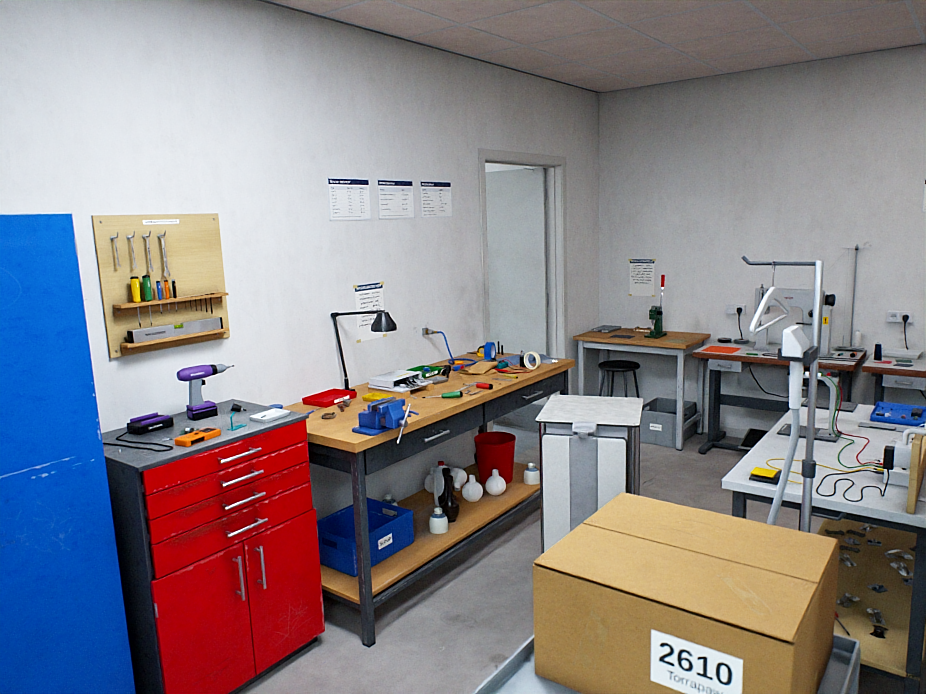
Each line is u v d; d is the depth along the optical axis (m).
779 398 5.149
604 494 2.855
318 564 2.841
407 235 3.898
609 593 1.228
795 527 3.818
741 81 4.957
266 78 3.074
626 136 5.529
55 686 2.137
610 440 2.807
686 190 5.314
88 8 2.459
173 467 2.289
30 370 2.013
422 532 3.474
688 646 1.152
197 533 2.380
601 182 5.719
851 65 4.542
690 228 5.342
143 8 2.615
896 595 2.650
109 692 2.277
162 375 2.788
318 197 3.363
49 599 2.103
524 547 3.703
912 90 4.369
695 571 1.258
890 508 2.160
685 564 1.284
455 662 2.761
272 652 2.683
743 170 5.045
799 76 4.733
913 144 4.411
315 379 3.436
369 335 3.715
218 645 2.483
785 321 5.038
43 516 2.071
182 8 2.738
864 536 3.128
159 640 2.300
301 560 2.766
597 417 2.987
